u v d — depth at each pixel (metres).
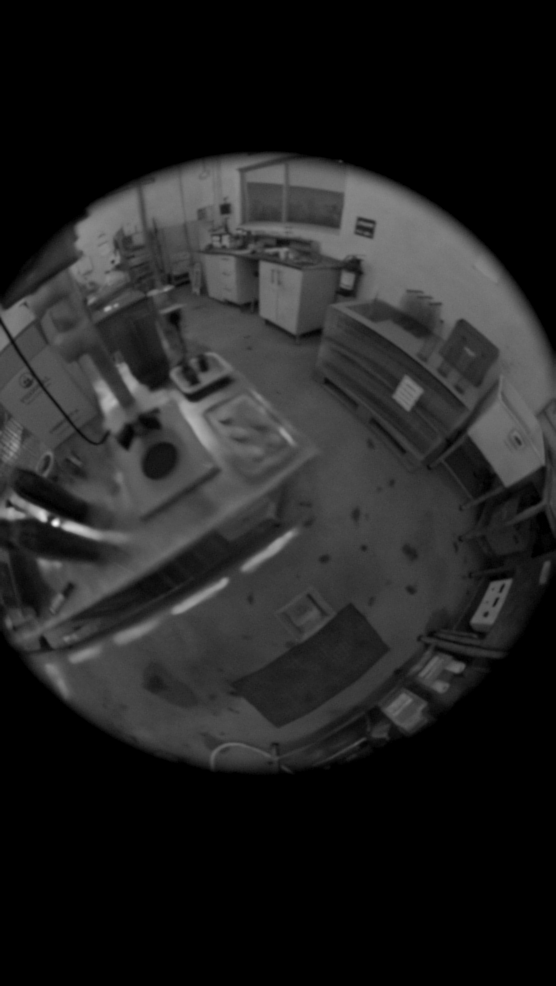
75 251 0.091
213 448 0.513
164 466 0.467
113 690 0.670
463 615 0.762
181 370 0.584
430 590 1.033
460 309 0.888
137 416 0.393
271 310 1.998
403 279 1.122
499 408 0.698
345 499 1.361
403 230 0.745
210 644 0.951
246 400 0.577
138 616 0.996
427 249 0.737
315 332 2.271
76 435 0.543
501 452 0.784
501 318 0.613
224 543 1.054
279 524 1.284
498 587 0.634
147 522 0.430
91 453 0.511
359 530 1.265
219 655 0.919
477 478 1.403
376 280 1.333
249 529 1.078
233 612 1.053
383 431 1.584
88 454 0.510
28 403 0.353
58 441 0.515
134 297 1.716
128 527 0.422
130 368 0.616
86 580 0.354
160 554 0.400
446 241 0.548
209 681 0.825
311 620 1.134
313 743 0.457
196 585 1.120
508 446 0.721
